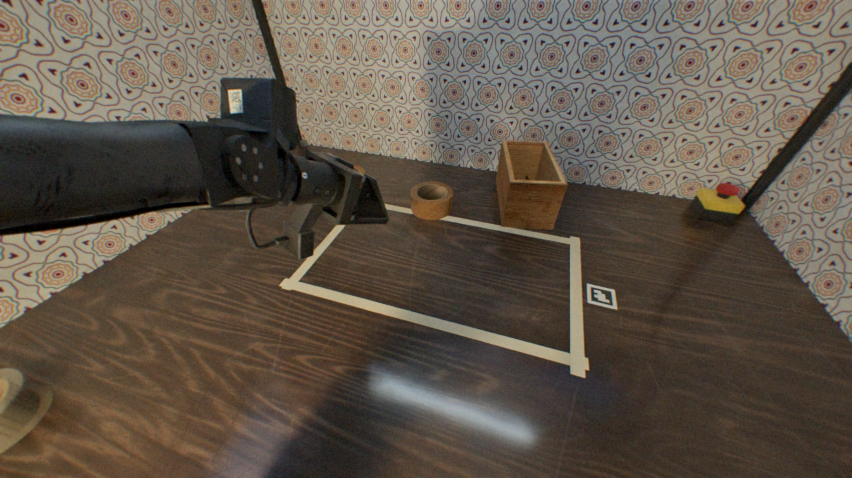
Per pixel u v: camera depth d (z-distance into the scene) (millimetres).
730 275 599
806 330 505
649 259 636
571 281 592
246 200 323
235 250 675
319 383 448
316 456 379
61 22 523
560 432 396
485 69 771
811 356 470
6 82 483
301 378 454
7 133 131
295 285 594
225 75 810
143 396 437
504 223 718
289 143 333
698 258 637
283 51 917
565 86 738
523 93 777
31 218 146
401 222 745
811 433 392
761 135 676
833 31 551
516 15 683
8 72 483
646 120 728
